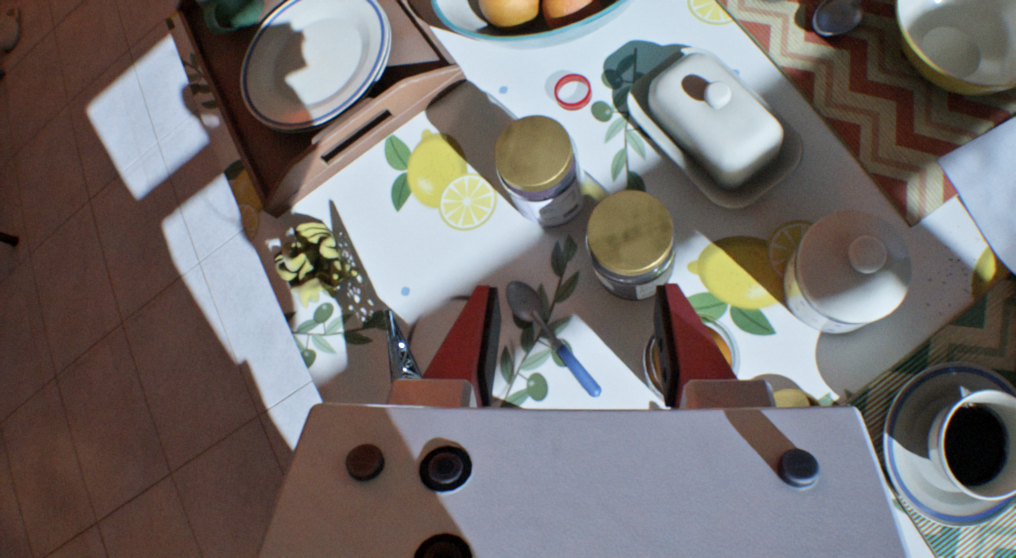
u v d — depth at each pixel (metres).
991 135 0.488
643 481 0.085
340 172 0.684
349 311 0.637
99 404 1.668
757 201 0.546
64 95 2.090
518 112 0.639
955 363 0.443
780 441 0.087
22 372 1.802
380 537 0.083
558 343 0.550
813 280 0.444
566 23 0.595
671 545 0.077
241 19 0.755
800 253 0.454
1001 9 0.479
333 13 0.718
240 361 1.559
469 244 0.617
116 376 1.673
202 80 0.791
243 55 0.770
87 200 1.895
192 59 0.809
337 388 0.619
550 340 0.570
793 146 0.535
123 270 1.764
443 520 0.084
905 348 0.477
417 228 0.638
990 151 0.486
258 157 0.716
